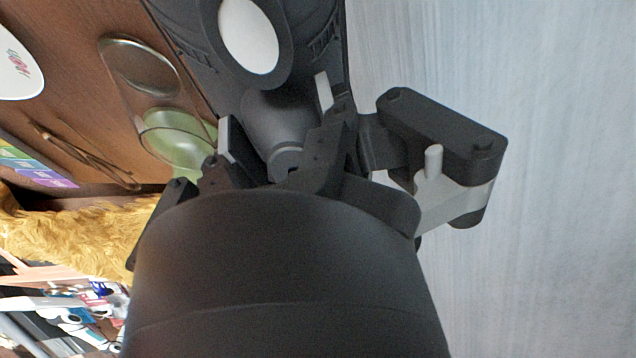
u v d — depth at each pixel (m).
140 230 0.488
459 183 0.061
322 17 0.073
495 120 0.108
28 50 0.198
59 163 0.330
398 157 0.080
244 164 0.090
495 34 0.096
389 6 0.138
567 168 0.090
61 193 0.460
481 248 0.142
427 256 0.195
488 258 0.140
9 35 0.176
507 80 0.098
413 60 0.137
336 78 0.093
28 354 2.452
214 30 0.061
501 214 0.122
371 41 0.162
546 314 0.120
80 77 0.224
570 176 0.090
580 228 0.094
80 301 1.511
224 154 0.085
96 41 0.198
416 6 0.123
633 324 0.089
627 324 0.091
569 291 0.106
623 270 0.086
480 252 0.143
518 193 0.110
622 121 0.074
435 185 0.063
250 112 0.088
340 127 0.061
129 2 0.177
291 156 0.093
